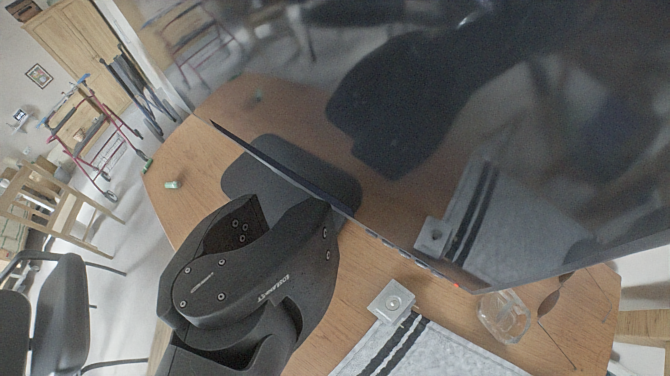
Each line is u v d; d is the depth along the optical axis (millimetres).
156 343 319
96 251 921
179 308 80
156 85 2339
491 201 81
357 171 146
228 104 205
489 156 66
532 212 66
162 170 457
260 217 189
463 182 86
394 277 275
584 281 194
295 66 95
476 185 81
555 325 181
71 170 2038
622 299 200
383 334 236
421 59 56
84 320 455
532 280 97
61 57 1223
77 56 1393
